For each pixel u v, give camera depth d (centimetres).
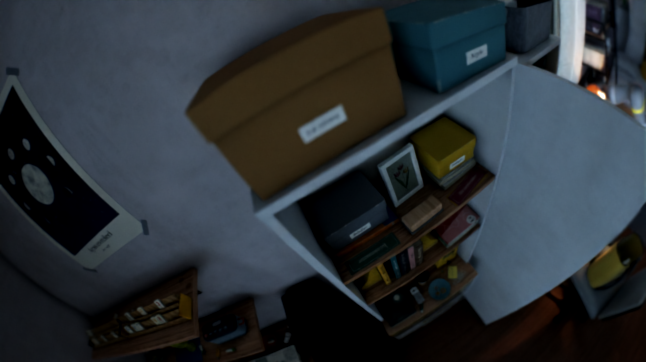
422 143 57.9
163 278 63.9
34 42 15.7
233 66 28.5
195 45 34.4
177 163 45.7
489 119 45.2
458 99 30.0
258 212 28.7
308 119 25.4
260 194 28.7
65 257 43.1
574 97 24.0
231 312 84.0
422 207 53.4
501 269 76.7
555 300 92.6
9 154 20.9
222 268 70.4
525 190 49.4
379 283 73.7
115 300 62.0
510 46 36.7
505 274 74.4
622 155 15.8
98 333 50.6
